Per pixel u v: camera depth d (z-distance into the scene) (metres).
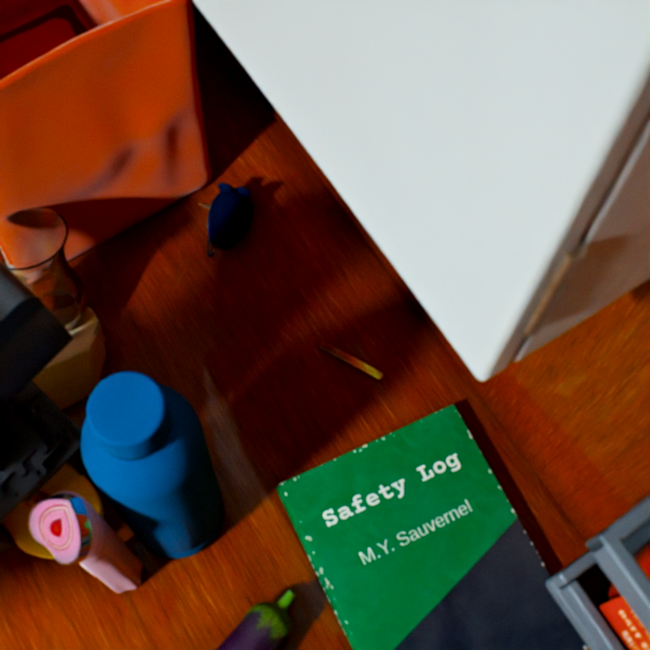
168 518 0.485
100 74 0.568
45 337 0.436
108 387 0.416
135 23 0.549
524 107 0.197
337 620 0.579
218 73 0.812
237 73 0.813
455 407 0.660
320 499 0.604
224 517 0.611
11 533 0.563
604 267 0.263
